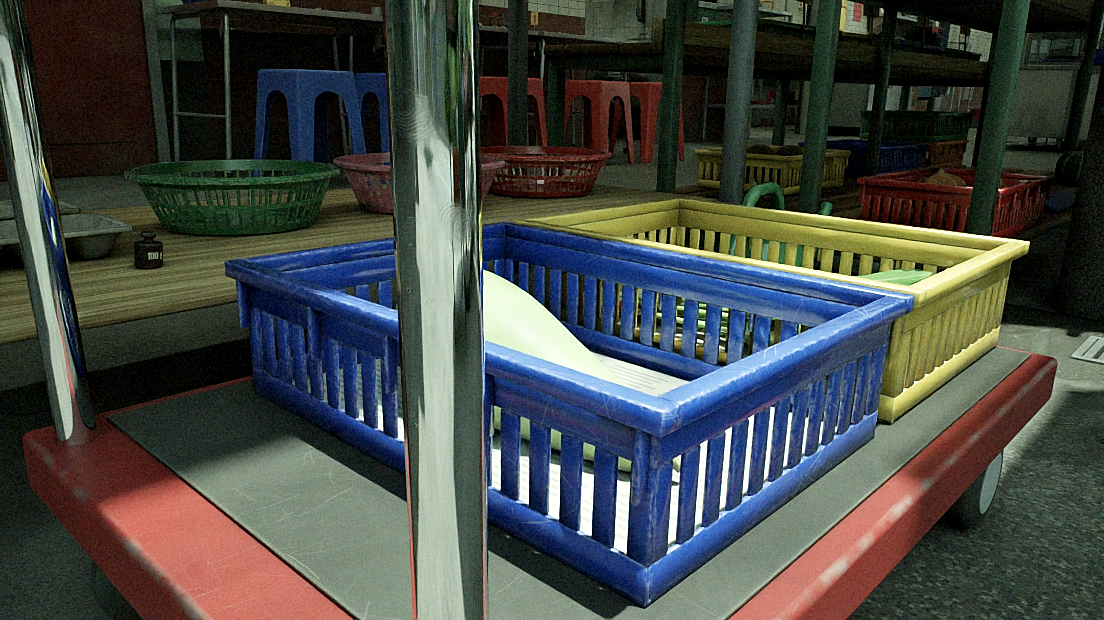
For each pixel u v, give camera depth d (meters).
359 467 0.500
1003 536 0.754
